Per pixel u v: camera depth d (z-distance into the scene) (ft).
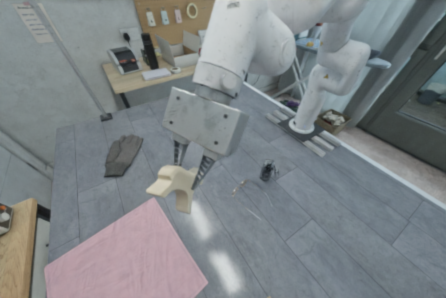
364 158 2.530
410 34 4.661
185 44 4.885
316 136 2.756
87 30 4.102
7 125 4.379
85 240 1.742
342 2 1.299
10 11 3.343
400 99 5.799
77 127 3.012
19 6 3.362
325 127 6.466
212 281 1.512
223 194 2.105
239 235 1.777
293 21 1.076
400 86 5.707
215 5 0.695
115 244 1.713
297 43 6.053
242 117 0.762
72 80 4.536
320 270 1.569
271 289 1.474
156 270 1.564
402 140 6.213
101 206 1.995
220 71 0.705
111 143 2.731
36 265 1.870
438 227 1.835
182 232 1.797
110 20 4.216
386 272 1.559
